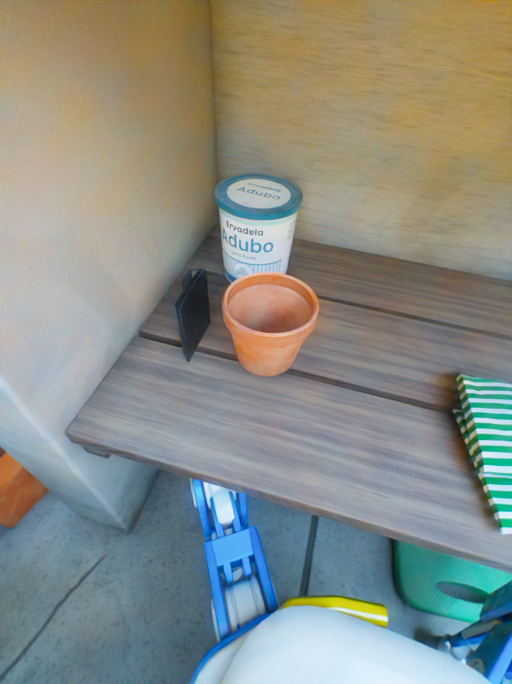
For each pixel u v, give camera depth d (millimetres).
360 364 437
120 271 386
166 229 466
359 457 355
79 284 327
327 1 419
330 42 444
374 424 382
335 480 338
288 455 352
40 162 256
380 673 289
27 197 253
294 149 545
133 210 383
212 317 477
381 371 432
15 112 229
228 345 445
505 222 542
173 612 527
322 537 609
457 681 276
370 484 337
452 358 454
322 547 598
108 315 383
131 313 429
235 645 296
